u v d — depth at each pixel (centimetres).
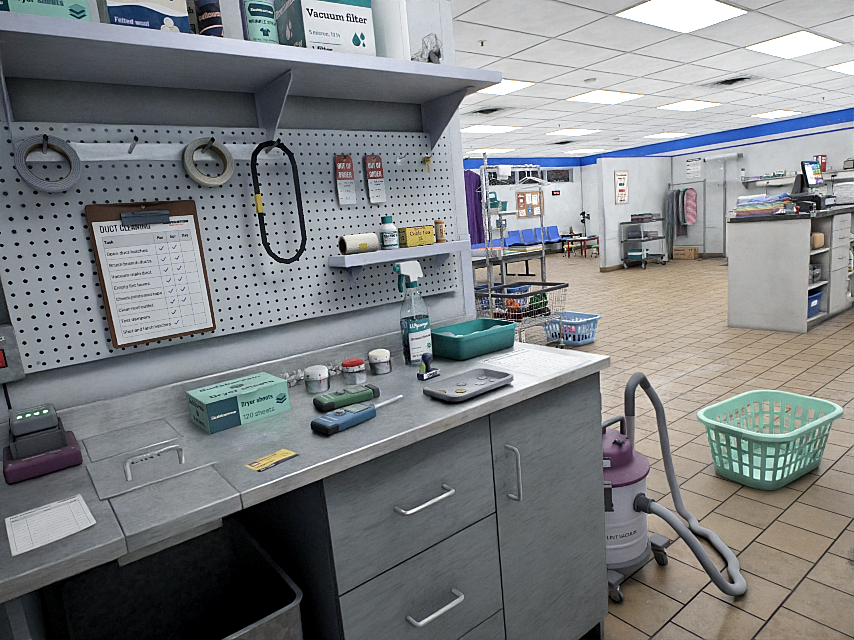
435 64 140.4
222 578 138.5
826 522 215.9
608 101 838.3
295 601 104.4
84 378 123.7
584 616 157.8
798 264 489.9
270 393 125.6
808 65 722.3
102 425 124.5
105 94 121.2
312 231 151.7
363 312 166.7
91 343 122.0
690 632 167.7
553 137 1198.3
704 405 348.2
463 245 173.3
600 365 146.9
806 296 489.6
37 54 100.1
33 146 109.3
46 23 91.5
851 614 168.8
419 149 171.1
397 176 167.1
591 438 151.9
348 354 161.9
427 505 112.1
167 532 82.9
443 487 119.1
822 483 244.3
